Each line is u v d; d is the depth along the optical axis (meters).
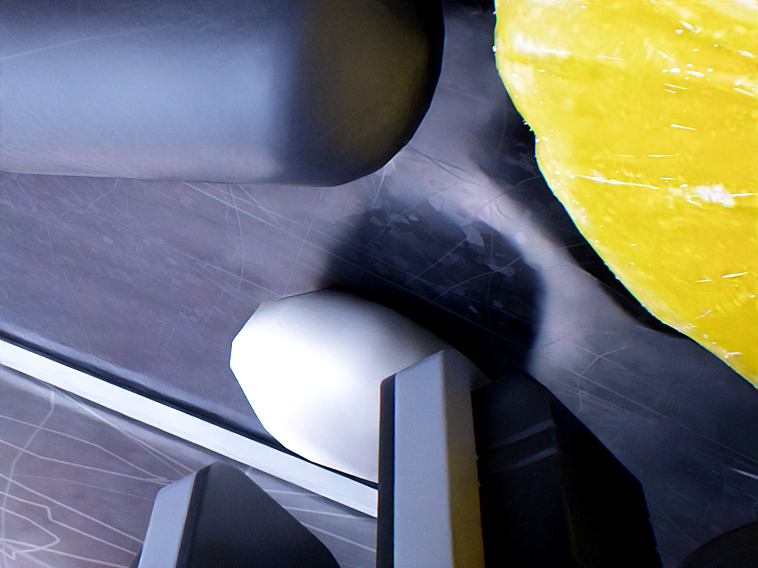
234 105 0.095
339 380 0.141
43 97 0.105
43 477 0.216
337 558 0.191
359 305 0.145
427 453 0.115
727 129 0.087
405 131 0.102
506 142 0.116
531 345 0.139
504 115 0.113
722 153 0.089
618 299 0.124
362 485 0.191
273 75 0.092
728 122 0.087
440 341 0.143
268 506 0.144
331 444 0.149
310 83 0.093
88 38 0.100
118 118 0.102
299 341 0.142
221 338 0.181
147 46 0.097
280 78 0.092
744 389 0.124
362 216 0.138
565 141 0.097
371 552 0.190
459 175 0.123
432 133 0.121
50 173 0.119
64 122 0.106
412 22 0.096
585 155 0.097
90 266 0.187
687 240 0.098
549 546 0.101
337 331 0.141
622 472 0.120
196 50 0.095
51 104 0.105
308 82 0.093
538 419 0.115
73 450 0.218
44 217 0.182
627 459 0.146
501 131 0.115
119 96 0.101
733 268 0.097
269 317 0.146
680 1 0.081
